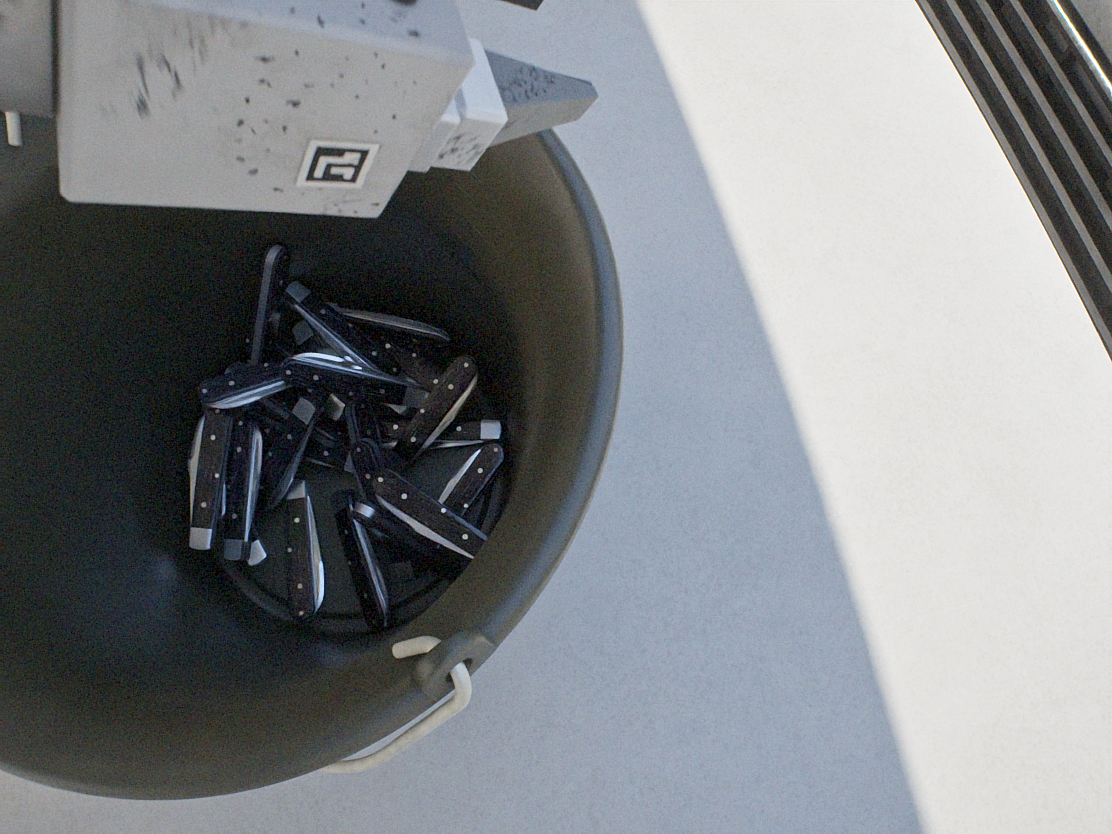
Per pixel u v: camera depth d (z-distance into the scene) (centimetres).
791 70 58.1
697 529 46.2
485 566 23.6
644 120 56.4
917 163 55.1
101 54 9.4
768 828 40.4
